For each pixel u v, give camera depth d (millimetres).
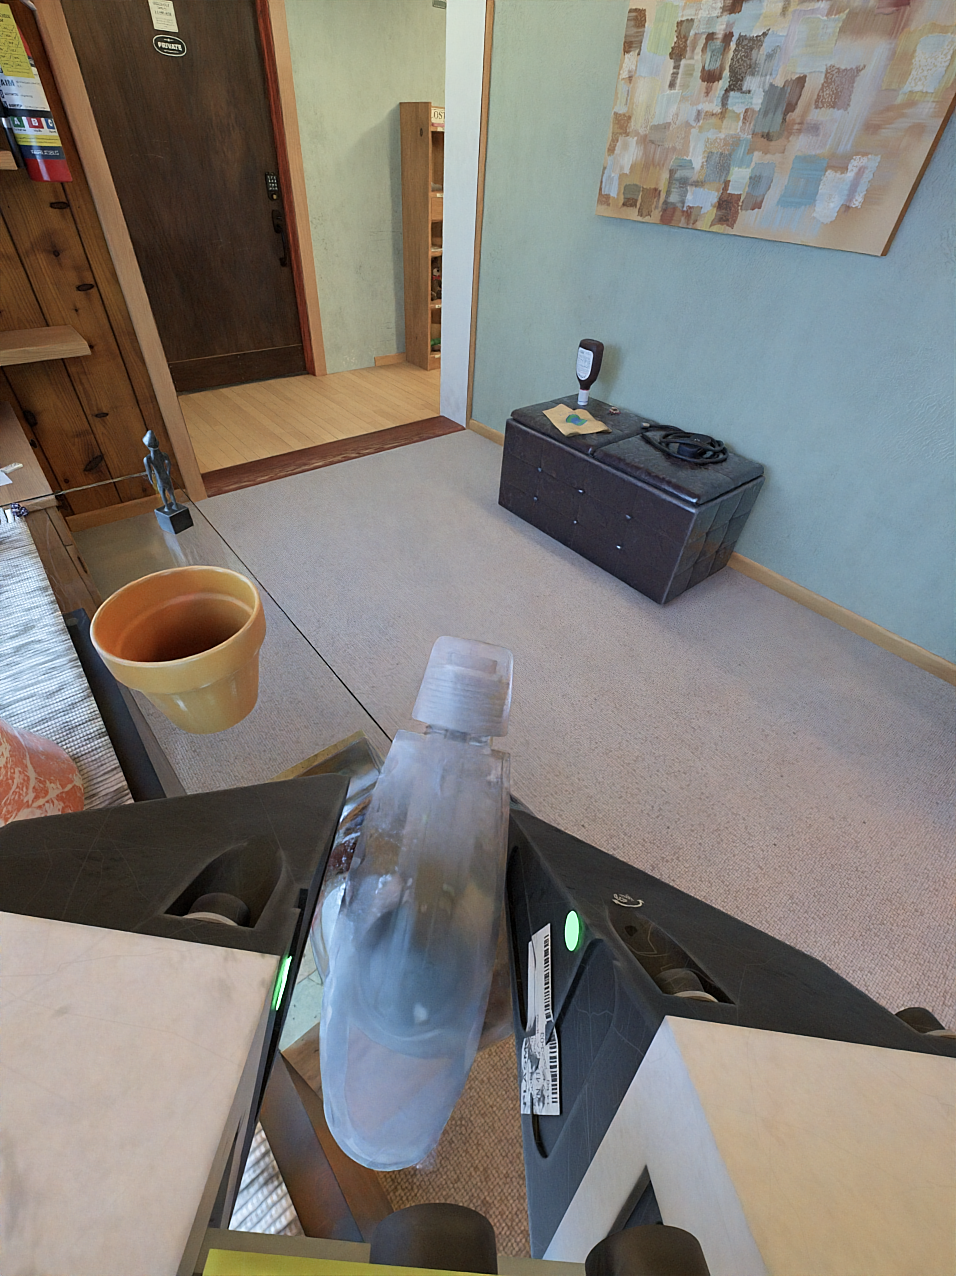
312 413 3210
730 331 1862
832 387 1695
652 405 2200
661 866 1247
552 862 81
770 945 68
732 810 1365
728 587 2089
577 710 1587
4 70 1345
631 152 1845
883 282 1503
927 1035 53
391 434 3005
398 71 3056
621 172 1896
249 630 478
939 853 1304
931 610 1722
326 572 2033
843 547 1852
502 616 1891
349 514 2358
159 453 744
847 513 1801
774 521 2001
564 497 2118
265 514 2324
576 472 2020
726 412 1981
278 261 3284
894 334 1529
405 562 2107
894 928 1168
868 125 1376
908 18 1253
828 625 1944
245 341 3412
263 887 58
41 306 1732
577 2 1824
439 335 4142
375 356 3919
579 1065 58
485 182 2403
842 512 1812
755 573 2123
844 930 1160
